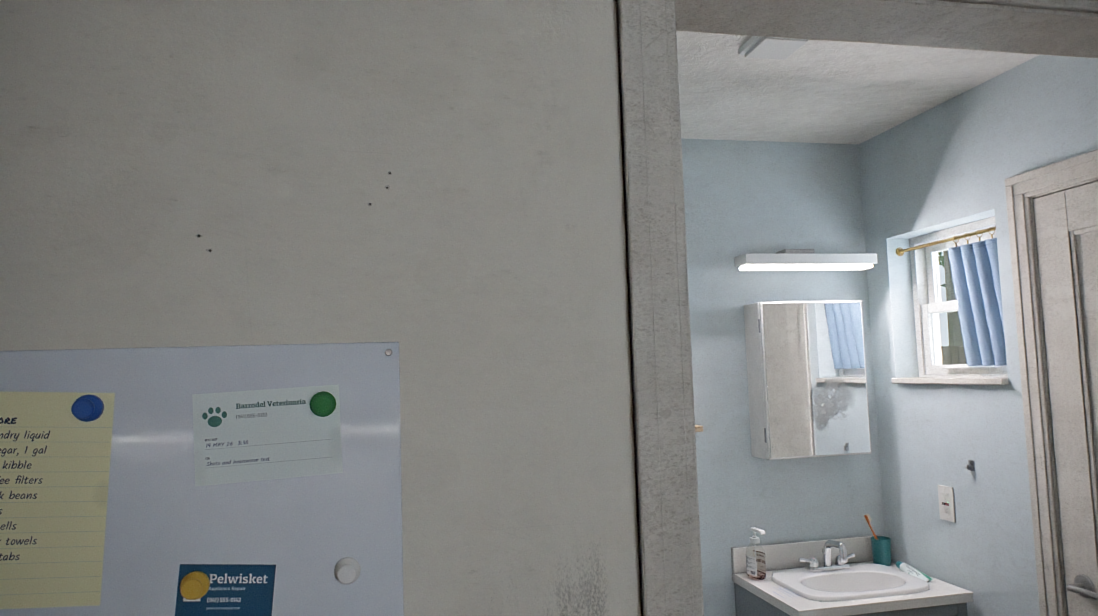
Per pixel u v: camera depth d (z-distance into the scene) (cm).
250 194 78.8
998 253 232.7
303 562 76.1
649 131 87.0
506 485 81.7
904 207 274.6
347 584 76.3
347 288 80.0
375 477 78.2
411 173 82.4
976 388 242.3
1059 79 210.8
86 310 74.6
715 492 276.0
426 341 81.2
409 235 81.8
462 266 82.7
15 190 74.2
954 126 249.9
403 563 78.8
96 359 73.7
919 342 281.8
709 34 196.7
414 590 78.8
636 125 86.4
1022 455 225.1
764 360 270.2
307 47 81.2
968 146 244.0
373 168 81.6
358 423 78.3
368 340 80.0
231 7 80.0
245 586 74.7
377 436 78.6
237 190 78.5
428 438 80.4
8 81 74.9
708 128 274.2
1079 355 206.2
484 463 81.4
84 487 72.5
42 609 71.0
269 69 80.2
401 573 77.9
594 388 84.6
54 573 71.4
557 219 85.4
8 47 75.2
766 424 268.7
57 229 74.7
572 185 86.1
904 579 254.1
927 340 278.9
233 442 75.6
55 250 74.5
